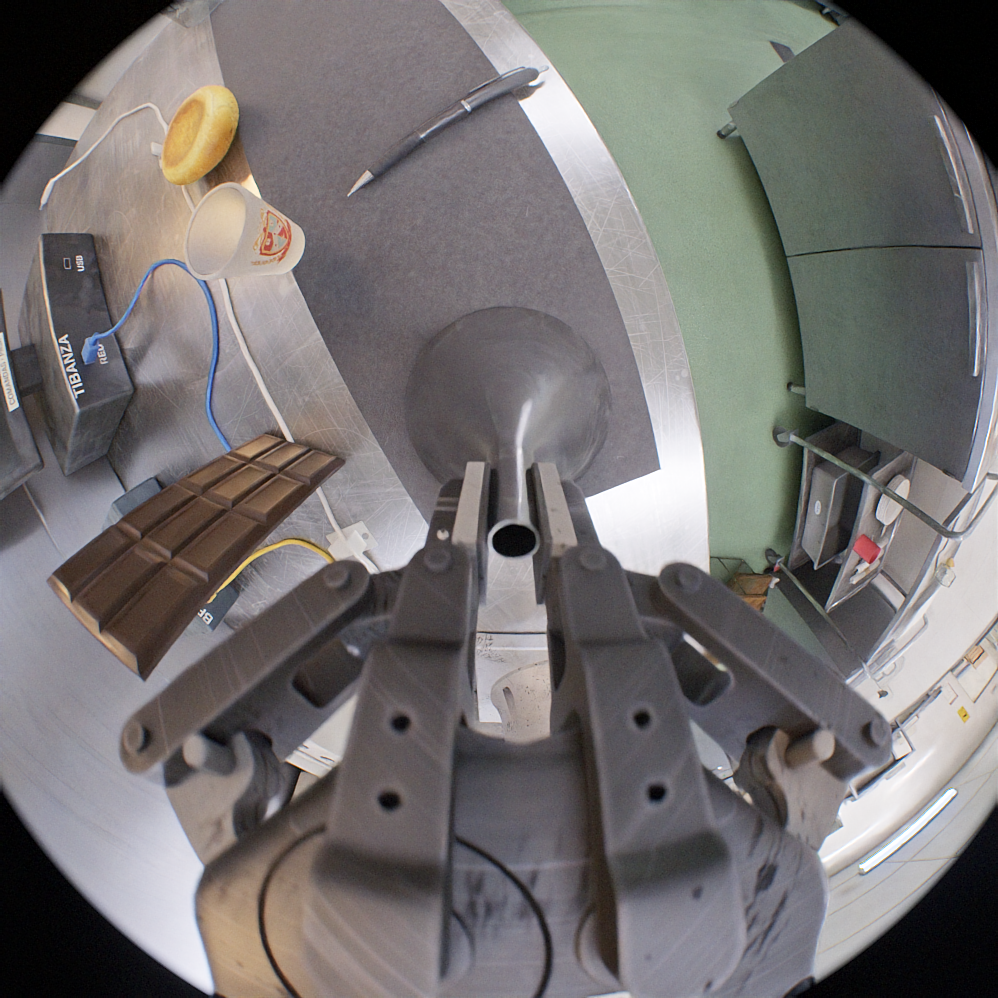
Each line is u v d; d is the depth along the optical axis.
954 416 0.235
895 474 0.585
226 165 0.088
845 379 0.616
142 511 0.082
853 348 0.533
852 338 0.520
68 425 0.098
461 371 0.134
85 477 0.152
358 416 0.181
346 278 0.139
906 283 0.248
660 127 0.550
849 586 0.847
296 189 0.108
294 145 0.091
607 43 0.350
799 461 1.137
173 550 0.078
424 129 0.092
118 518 0.151
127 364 0.145
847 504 0.987
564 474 0.155
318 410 0.178
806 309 0.660
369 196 0.117
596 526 0.217
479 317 0.146
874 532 0.706
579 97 0.519
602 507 0.210
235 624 0.300
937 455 0.317
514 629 0.270
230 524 0.104
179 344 0.147
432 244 0.133
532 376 0.126
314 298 0.143
